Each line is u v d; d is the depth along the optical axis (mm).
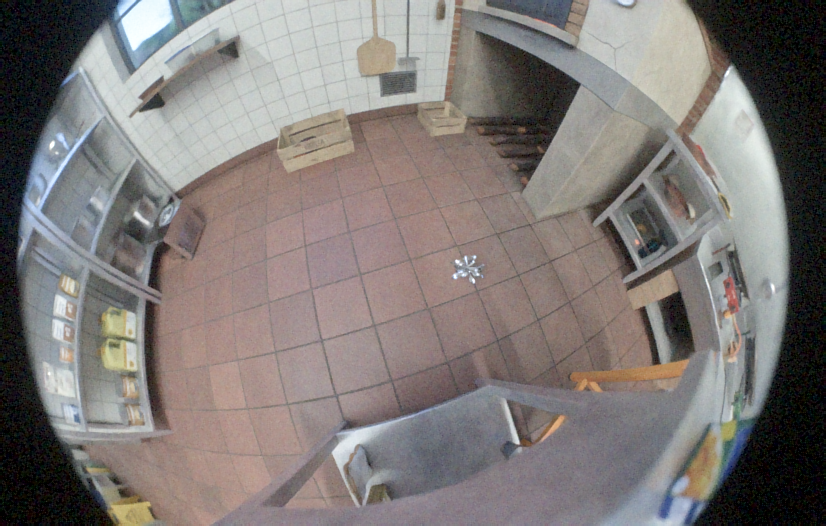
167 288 983
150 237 807
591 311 945
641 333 861
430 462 553
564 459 146
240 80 848
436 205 1202
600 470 92
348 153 1383
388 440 589
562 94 1324
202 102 810
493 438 580
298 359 874
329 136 1207
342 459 553
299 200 1225
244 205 1234
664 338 707
